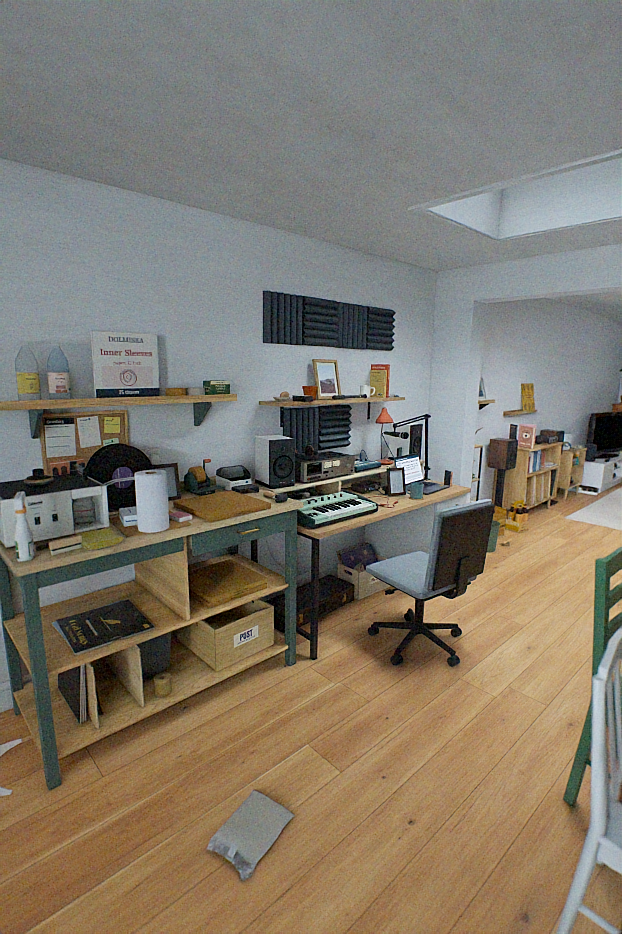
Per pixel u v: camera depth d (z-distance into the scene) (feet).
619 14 3.461
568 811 5.552
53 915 4.386
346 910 4.492
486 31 3.698
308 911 4.480
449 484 11.252
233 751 6.421
